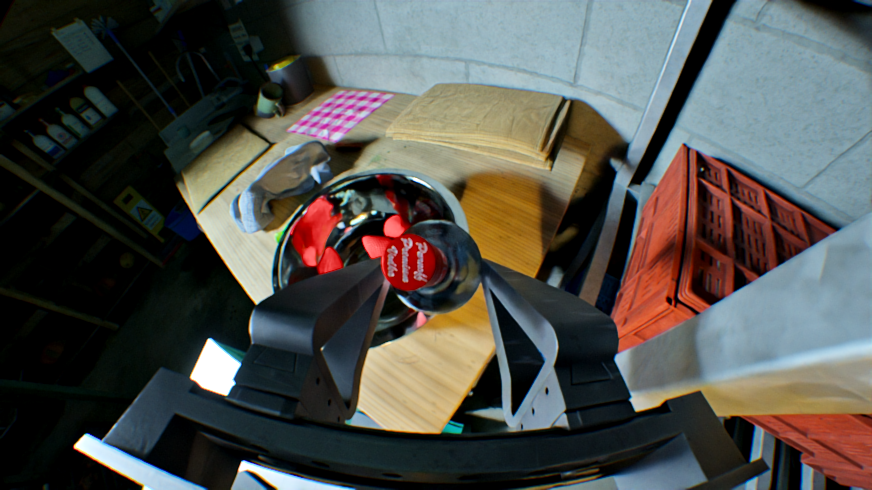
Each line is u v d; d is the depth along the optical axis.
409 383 0.309
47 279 0.993
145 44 1.099
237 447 0.052
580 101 0.456
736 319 0.050
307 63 0.789
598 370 0.058
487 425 0.978
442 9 0.438
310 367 0.056
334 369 0.087
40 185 0.717
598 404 0.050
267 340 0.057
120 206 1.393
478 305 0.356
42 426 0.867
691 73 0.280
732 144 0.306
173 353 1.212
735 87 0.247
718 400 0.053
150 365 1.165
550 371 0.061
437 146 0.539
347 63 0.705
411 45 0.554
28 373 0.945
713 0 0.191
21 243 0.825
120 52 0.991
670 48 0.251
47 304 0.861
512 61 0.469
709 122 0.313
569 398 0.052
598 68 0.380
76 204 0.917
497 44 0.453
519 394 0.087
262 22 0.696
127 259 1.395
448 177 0.486
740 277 0.188
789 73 0.184
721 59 0.236
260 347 0.057
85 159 1.068
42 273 0.981
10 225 0.761
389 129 0.467
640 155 0.416
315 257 0.394
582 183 0.614
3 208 0.641
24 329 0.756
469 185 0.470
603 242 0.426
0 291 0.632
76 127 0.912
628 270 0.374
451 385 0.304
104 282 1.254
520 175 0.474
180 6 0.501
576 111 0.479
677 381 0.065
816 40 0.143
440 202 0.362
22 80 0.616
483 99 0.443
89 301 1.292
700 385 0.054
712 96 0.281
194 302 1.413
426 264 0.069
